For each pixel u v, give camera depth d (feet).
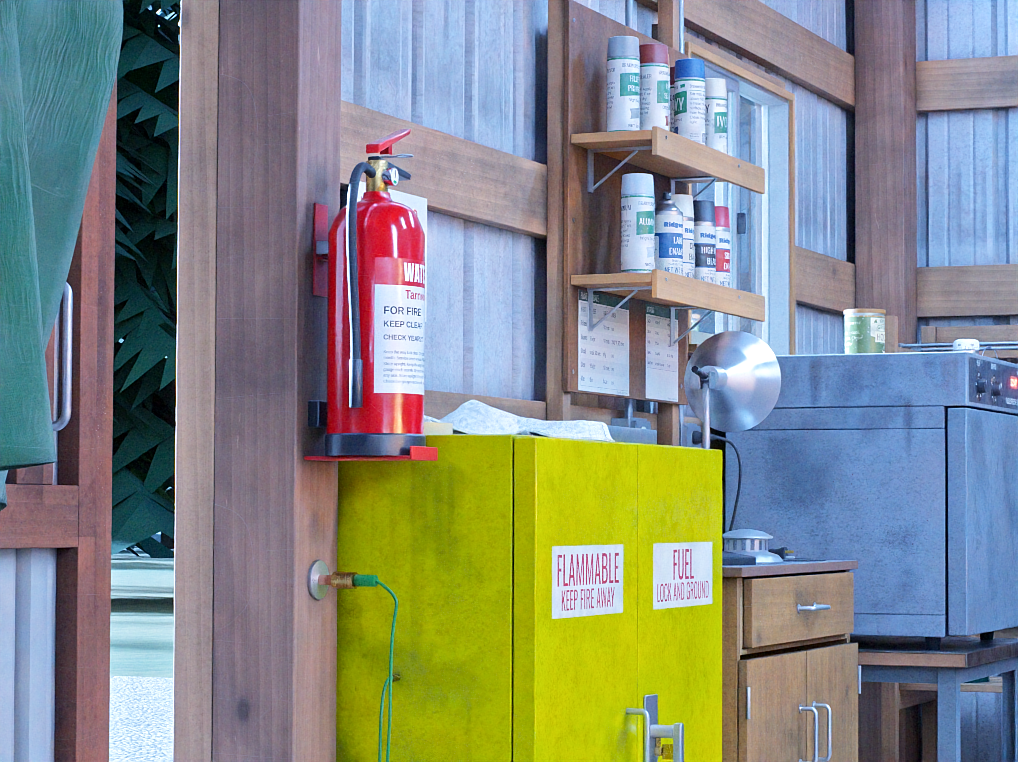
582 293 16.910
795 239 22.273
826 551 19.022
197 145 12.952
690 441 18.783
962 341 20.328
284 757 12.593
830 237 23.194
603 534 13.514
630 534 13.876
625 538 13.806
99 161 12.381
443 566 12.881
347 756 13.042
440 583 12.883
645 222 16.668
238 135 12.861
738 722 16.133
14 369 7.636
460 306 15.854
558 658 12.924
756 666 16.291
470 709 12.786
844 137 23.703
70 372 11.788
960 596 18.609
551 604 12.853
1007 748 20.477
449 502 12.884
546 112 17.184
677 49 18.807
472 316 16.030
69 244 8.428
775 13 21.399
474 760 12.764
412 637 12.930
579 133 16.920
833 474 19.029
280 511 12.666
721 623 15.229
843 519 18.982
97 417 12.330
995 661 19.708
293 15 12.769
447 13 15.748
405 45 15.200
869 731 23.199
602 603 13.480
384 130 14.645
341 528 13.117
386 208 12.611
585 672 13.252
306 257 12.783
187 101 12.987
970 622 18.666
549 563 12.837
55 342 12.219
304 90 12.791
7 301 7.645
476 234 16.091
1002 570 19.636
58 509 12.011
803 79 22.098
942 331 23.507
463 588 12.832
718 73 19.848
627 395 17.634
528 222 16.533
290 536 12.637
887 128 23.400
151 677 53.295
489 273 16.264
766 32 21.166
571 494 13.117
